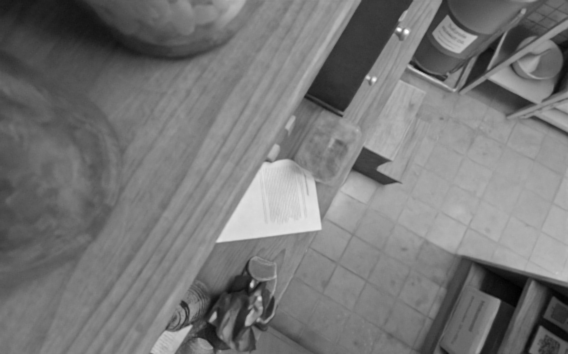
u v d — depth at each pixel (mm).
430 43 1398
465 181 1499
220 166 132
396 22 353
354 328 1379
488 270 1328
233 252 647
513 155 1522
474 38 1225
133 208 129
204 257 137
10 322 121
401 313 1390
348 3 147
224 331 516
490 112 1563
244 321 528
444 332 1284
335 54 483
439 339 1280
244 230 655
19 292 123
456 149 1528
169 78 140
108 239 127
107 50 142
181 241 127
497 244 1445
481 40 1234
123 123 136
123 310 122
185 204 129
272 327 1380
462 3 1138
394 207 1477
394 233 1454
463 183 1497
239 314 537
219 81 139
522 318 996
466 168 1511
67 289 123
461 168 1511
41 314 122
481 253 1438
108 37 144
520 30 1409
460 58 1377
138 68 141
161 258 125
